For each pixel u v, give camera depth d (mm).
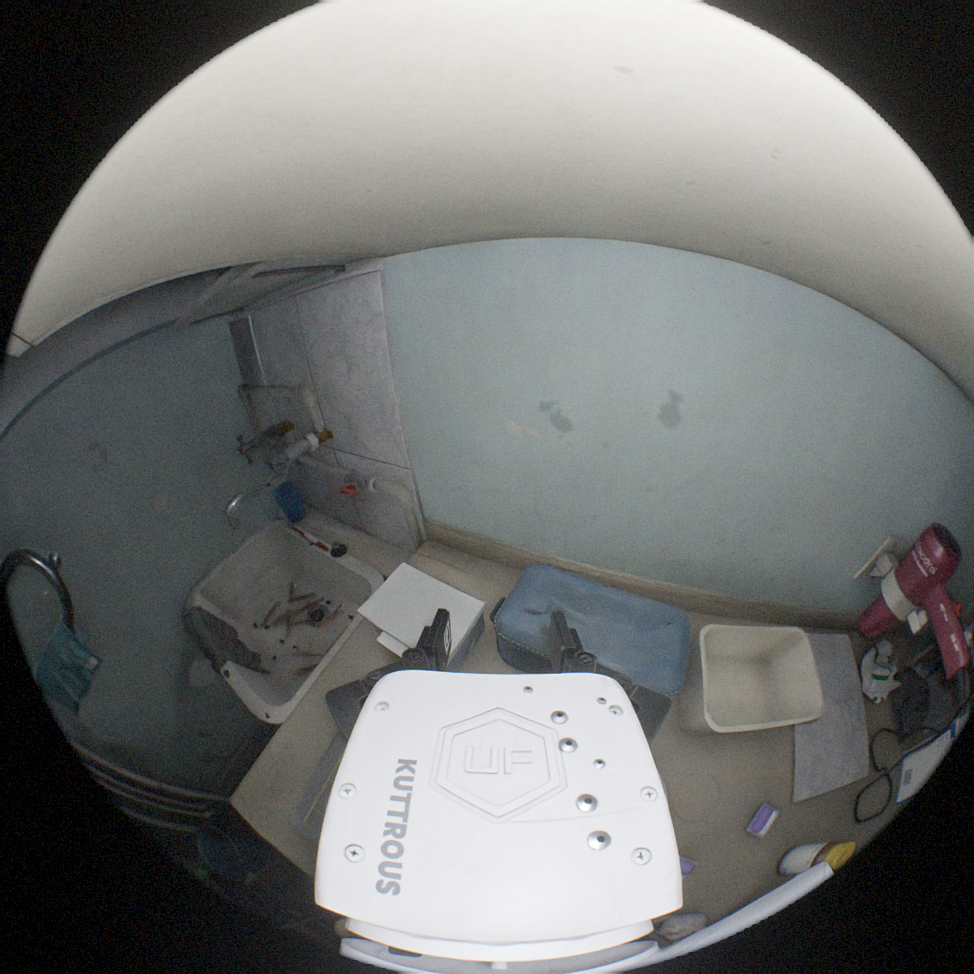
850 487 204
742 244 115
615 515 362
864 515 205
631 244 191
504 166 77
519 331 276
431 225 162
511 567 485
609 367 265
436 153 62
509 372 307
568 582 328
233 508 370
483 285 259
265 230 90
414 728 67
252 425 570
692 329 213
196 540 457
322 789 164
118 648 187
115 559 236
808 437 209
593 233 180
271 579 634
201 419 439
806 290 142
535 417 327
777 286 155
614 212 124
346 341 348
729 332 199
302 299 330
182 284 282
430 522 511
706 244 142
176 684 322
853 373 152
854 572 243
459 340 304
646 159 57
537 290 245
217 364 442
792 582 303
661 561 377
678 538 344
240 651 394
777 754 166
